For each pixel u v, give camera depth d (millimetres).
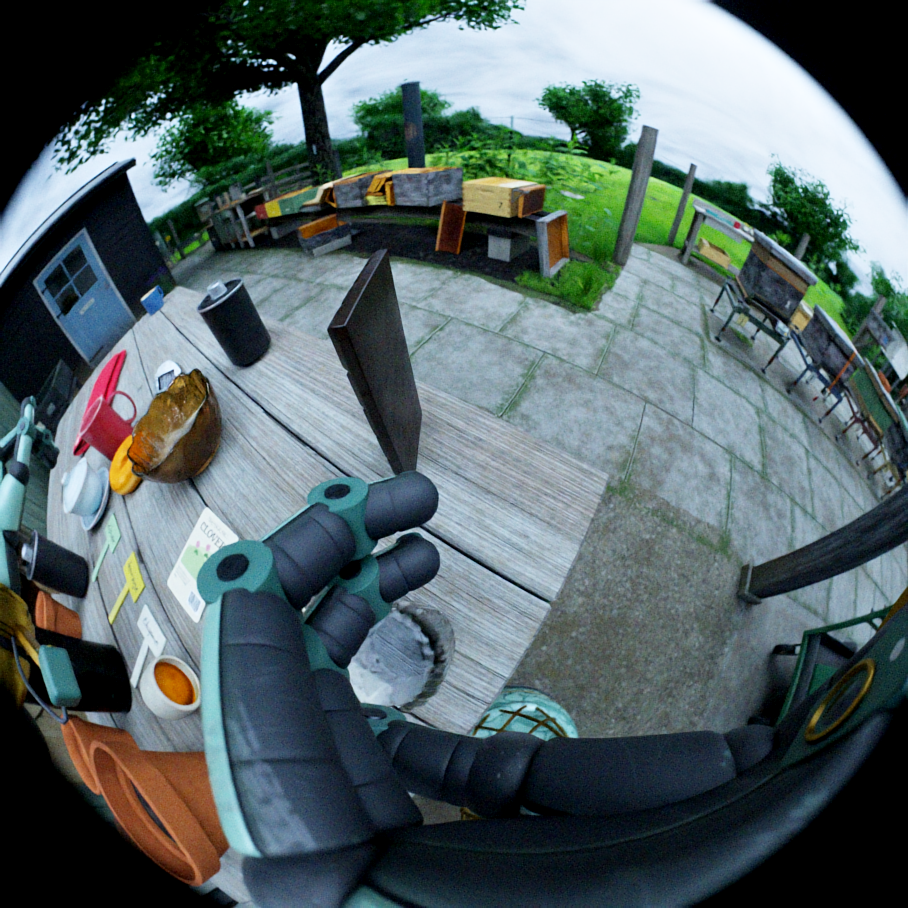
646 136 1071
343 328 112
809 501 930
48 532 191
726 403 1317
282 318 1825
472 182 1644
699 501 1023
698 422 1244
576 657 771
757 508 968
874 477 868
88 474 208
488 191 1607
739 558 862
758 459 1110
